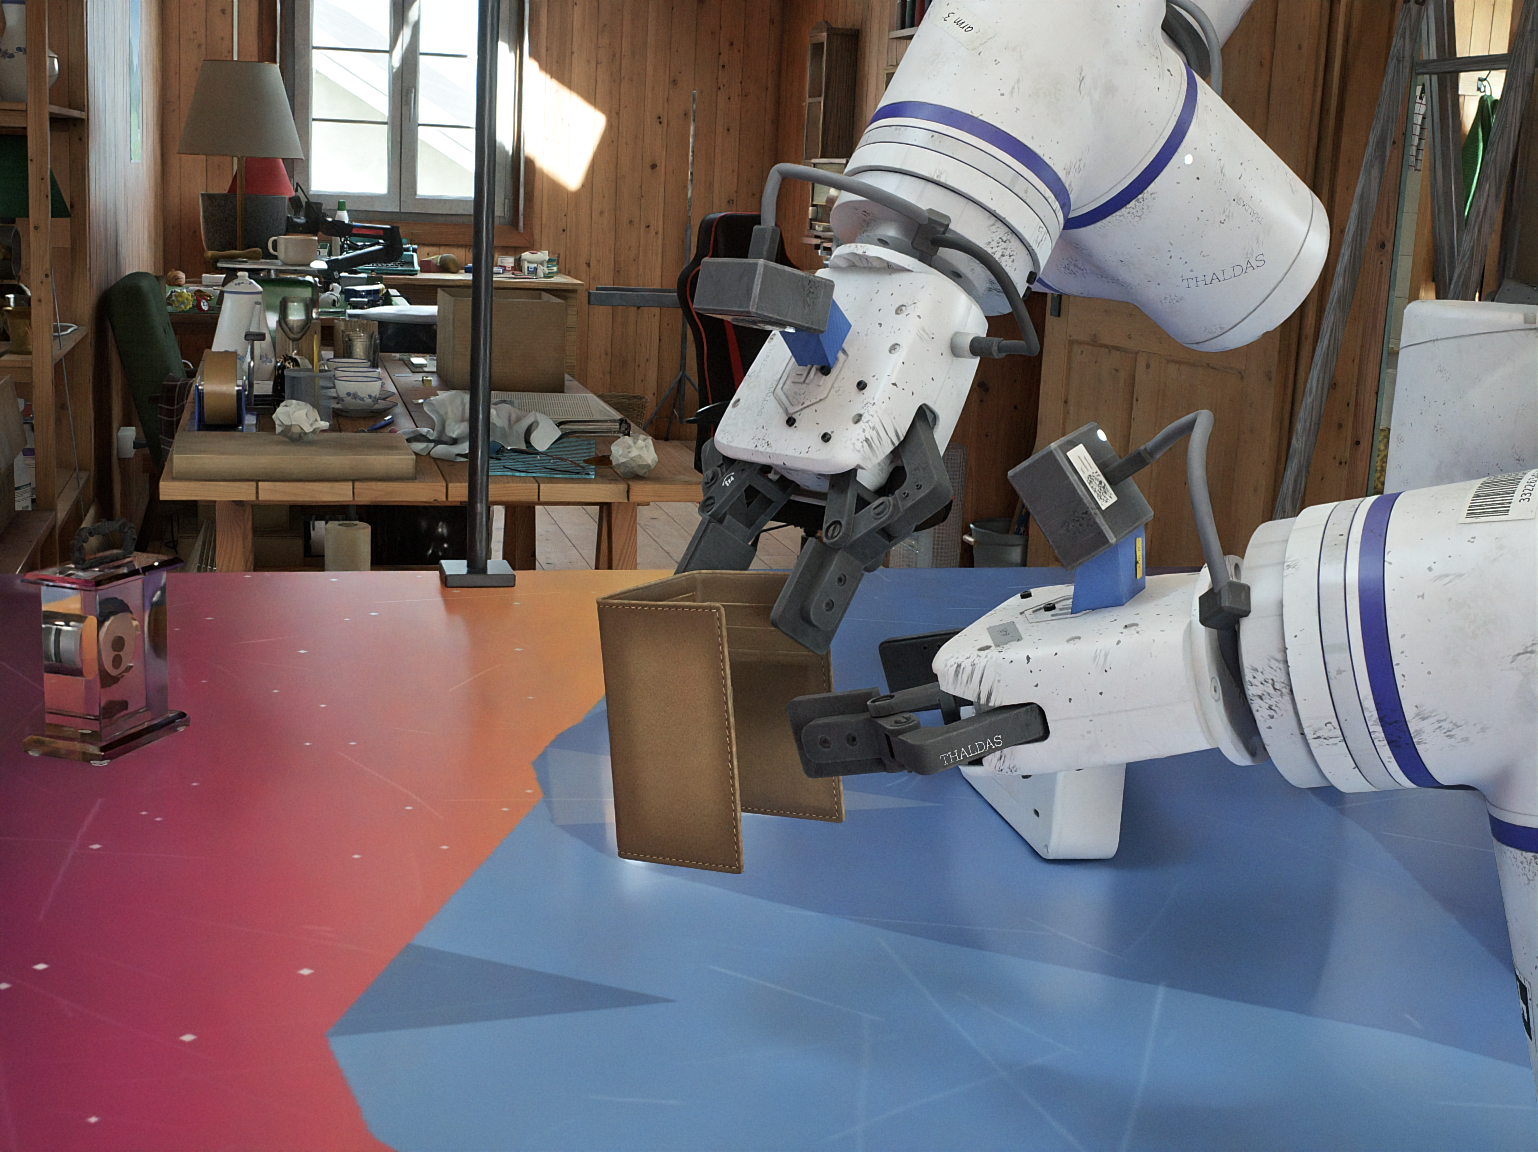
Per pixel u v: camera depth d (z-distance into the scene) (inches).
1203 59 40.68
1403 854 41.74
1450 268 151.16
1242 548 171.48
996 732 26.08
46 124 151.92
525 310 150.45
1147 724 25.44
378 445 111.04
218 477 104.95
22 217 172.34
